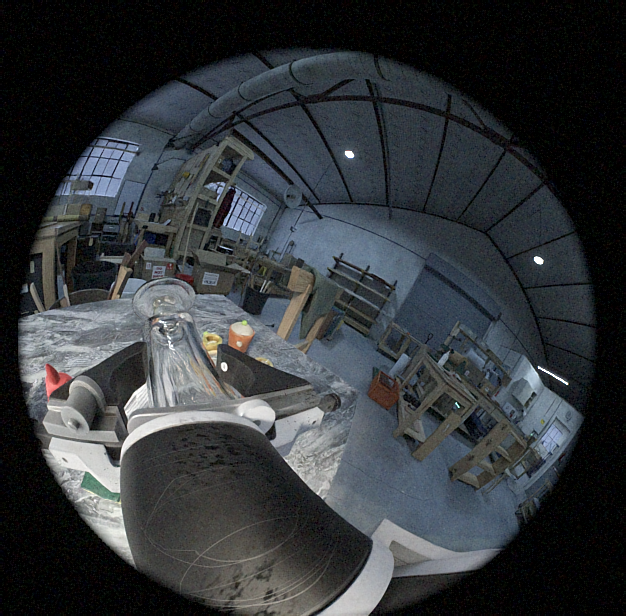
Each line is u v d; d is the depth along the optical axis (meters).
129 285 0.789
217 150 1.179
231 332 0.401
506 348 2.815
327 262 5.521
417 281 4.265
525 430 1.437
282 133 1.824
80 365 0.108
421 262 4.146
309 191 4.476
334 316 2.684
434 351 4.357
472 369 1.774
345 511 0.593
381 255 4.680
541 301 1.553
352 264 4.696
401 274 4.522
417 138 1.155
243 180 3.557
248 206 4.562
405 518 0.548
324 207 5.124
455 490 0.770
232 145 1.252
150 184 1.593
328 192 4.364
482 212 2.080
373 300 5.080
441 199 2.695
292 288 0.773
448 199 2.526
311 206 4.470
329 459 0.270
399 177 2.641
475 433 1.610
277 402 0.077
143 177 1.301
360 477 0.853
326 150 2.345
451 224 3.319
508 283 2.653
